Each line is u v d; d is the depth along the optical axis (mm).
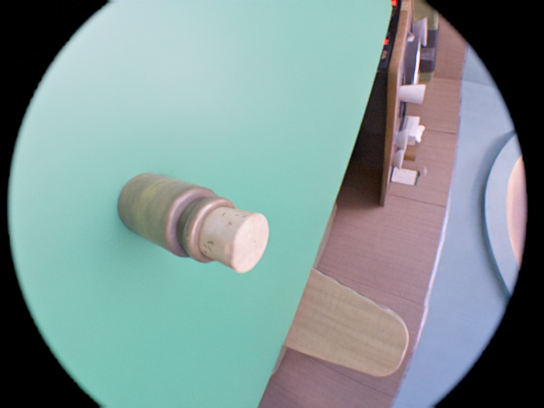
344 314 430
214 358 221
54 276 88
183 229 88
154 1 94
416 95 758
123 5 82
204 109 140
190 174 144
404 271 1512
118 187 107
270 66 185
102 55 84
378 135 1193
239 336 257
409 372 1233
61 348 93
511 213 1329
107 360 118
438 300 1376
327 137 346
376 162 1442
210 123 147
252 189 207
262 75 179
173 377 173
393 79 687
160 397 164
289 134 241
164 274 144
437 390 1115
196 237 85
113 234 110
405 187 1709
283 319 381
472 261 1364
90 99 86
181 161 135
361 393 1280
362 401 1258
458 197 1538
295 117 244
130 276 123
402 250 1565
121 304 121
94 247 103
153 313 143
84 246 98
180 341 172
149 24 96
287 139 240
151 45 101
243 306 247
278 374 1519
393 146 1081
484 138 1579
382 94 777
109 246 109
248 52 159
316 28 235
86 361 106
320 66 267
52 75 70
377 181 1817
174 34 109
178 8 105
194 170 146
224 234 80
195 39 120
